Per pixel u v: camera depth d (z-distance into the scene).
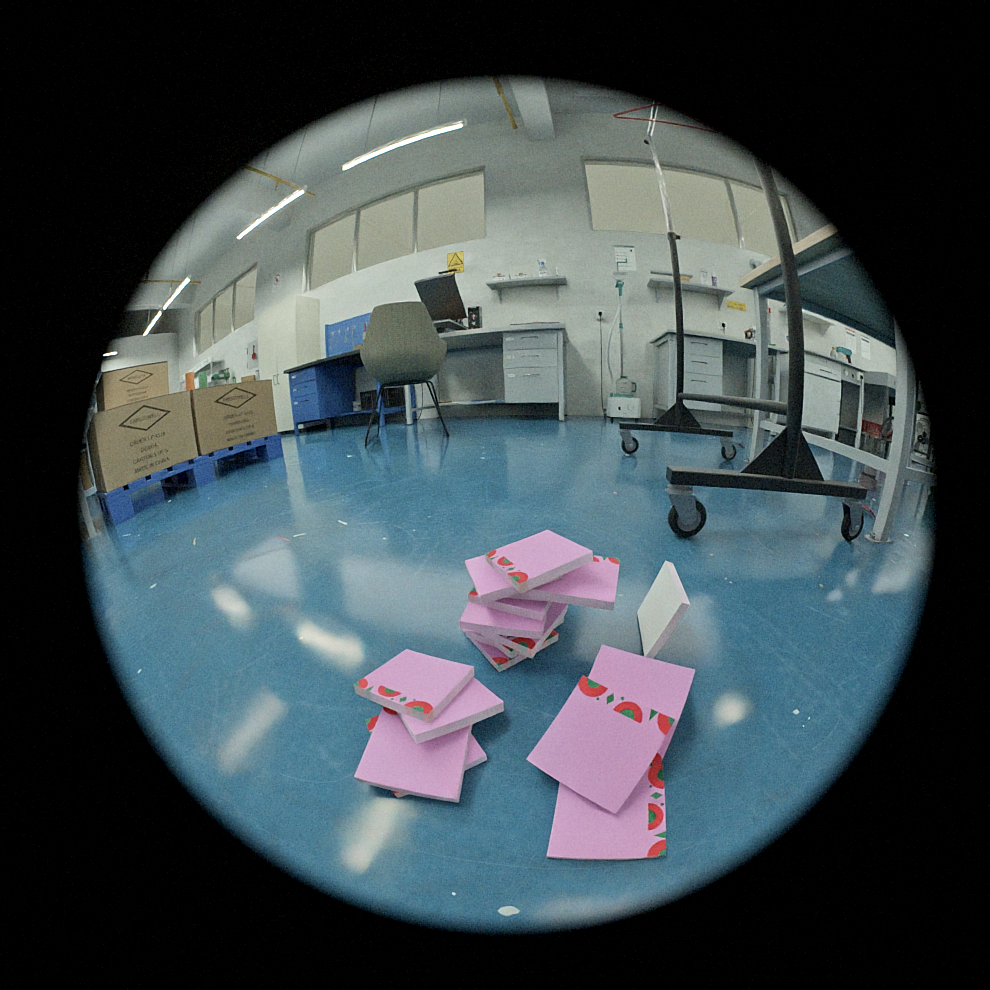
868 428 1.968
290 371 2.872
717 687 0.230
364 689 0.214
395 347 1.622
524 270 2.738
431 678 0.240
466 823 0.142
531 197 2.377
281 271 3.192
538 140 1.997
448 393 3.397
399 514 0.689
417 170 2.385
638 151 1.825
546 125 1.706
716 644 0.282
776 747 0.148
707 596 0.364
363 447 1.701
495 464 1.111
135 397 0.809
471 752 0.193
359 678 0.267
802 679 0.201
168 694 0.172
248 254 3.147
